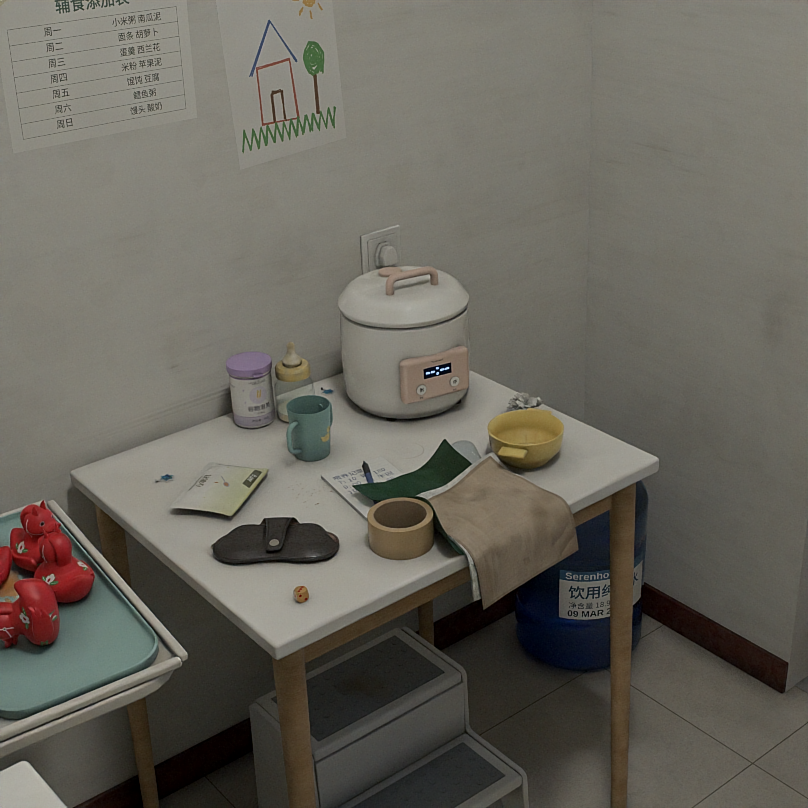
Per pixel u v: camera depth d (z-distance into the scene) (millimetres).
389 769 2144
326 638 1637
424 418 2056
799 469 2304
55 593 1562
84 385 1939
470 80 2224
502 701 2522
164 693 2246
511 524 1741
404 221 2236
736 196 2225
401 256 2258
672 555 2650
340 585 1637
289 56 1974
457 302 2000
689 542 2597
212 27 1874
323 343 2211
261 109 1974
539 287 2514
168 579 2167
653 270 2441
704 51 2181
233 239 2022
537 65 2313
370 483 1837
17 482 1920
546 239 2481
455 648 2684
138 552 2108
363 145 2124
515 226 2415
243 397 2020
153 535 1766
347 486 1855
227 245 2019
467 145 2270
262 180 2020
